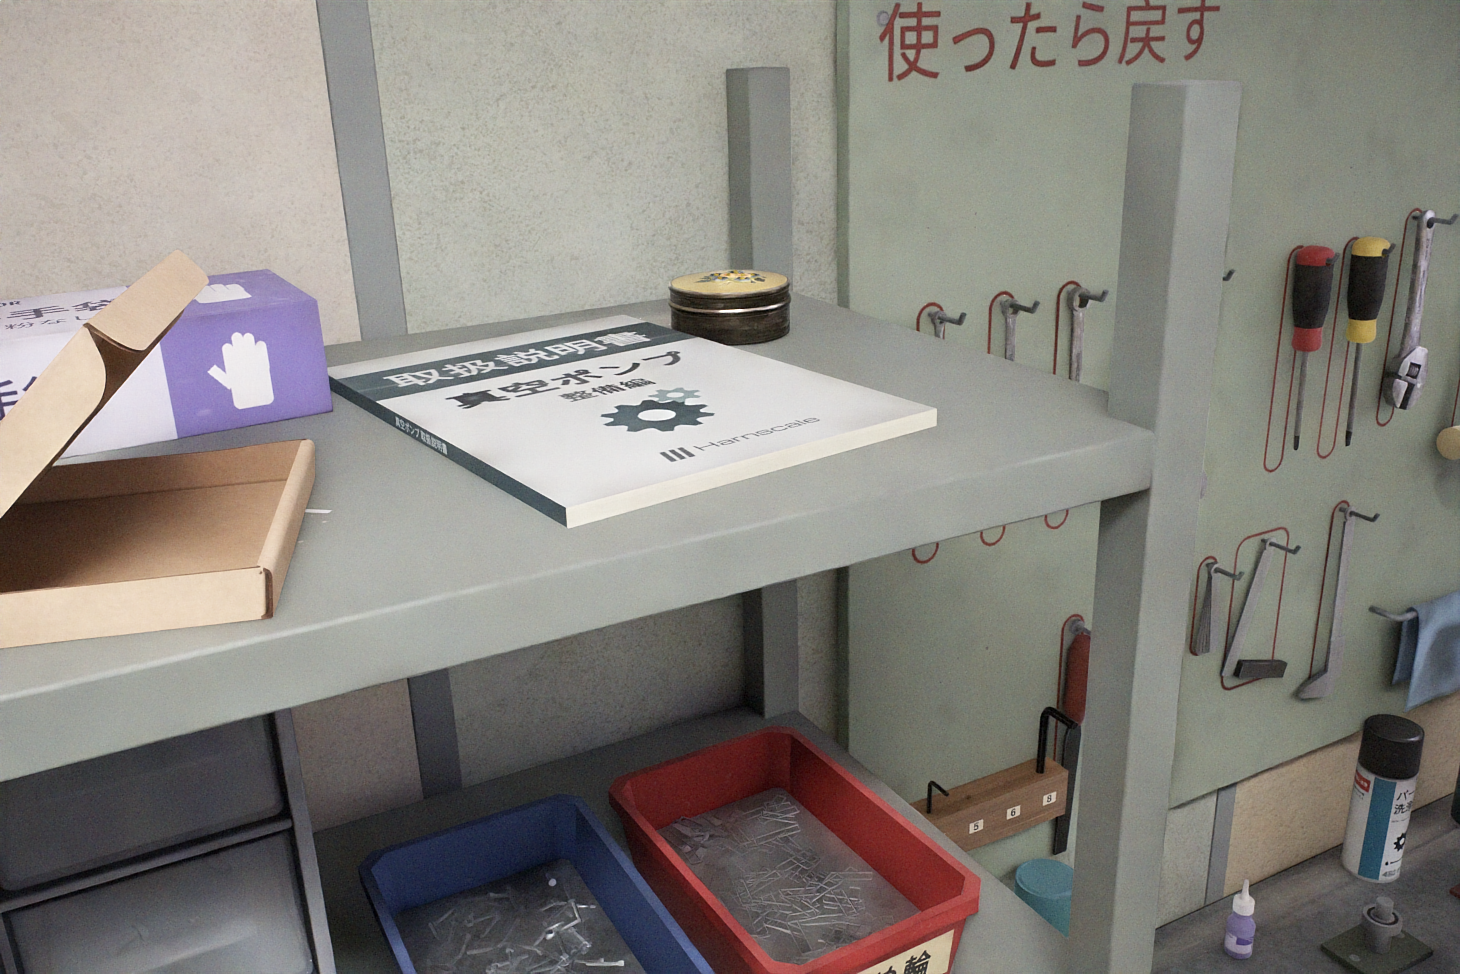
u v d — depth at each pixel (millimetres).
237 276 742
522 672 994
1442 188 1313
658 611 510
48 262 758
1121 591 656
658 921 735
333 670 452
